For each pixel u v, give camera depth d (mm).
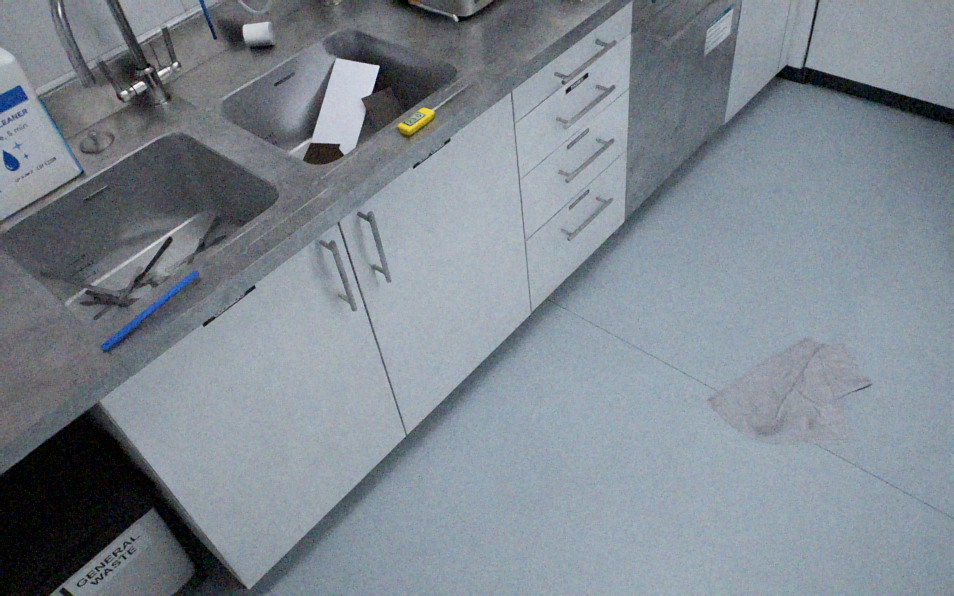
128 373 1168
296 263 1394
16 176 1397
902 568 1693
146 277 1562
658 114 2248
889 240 2358
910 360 2056
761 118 2841
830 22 2694
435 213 1643
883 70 2672
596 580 1749
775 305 2235
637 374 2123
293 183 1396
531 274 2081
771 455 1912
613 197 2258
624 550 1789
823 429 1944
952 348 2067
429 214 1628
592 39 1814
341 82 1789
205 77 1693
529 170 1851
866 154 2641
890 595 1657
